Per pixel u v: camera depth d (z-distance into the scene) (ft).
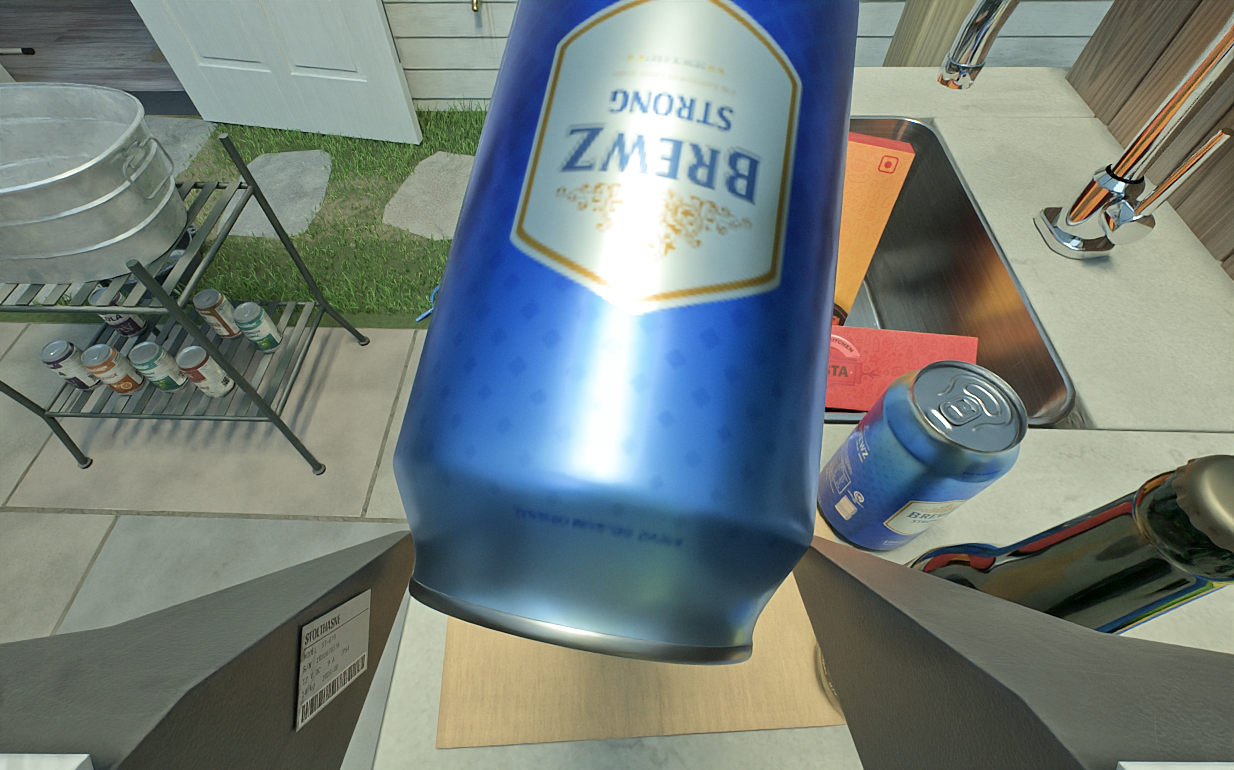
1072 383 1.395
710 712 1.002
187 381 4.343
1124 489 1.240
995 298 1.662
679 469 0.208
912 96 2.151
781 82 0.260
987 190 1.827
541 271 0.231
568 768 0.970
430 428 0.238
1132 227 1.476
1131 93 1.926
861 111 2.100
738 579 0.227
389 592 0.288
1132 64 1.913
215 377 4.147
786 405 0.236
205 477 4.653
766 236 0.241
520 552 0.215
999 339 1.636
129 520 4.451
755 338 0.230
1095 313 1.526
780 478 0.230
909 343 1.388
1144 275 1.602
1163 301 1.546
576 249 0.230
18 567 4.256
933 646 0.184
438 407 0.238
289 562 4.239
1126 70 1.936
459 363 0.238
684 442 0.210
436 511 0.234
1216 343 1.461
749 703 1.009
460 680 1.038
